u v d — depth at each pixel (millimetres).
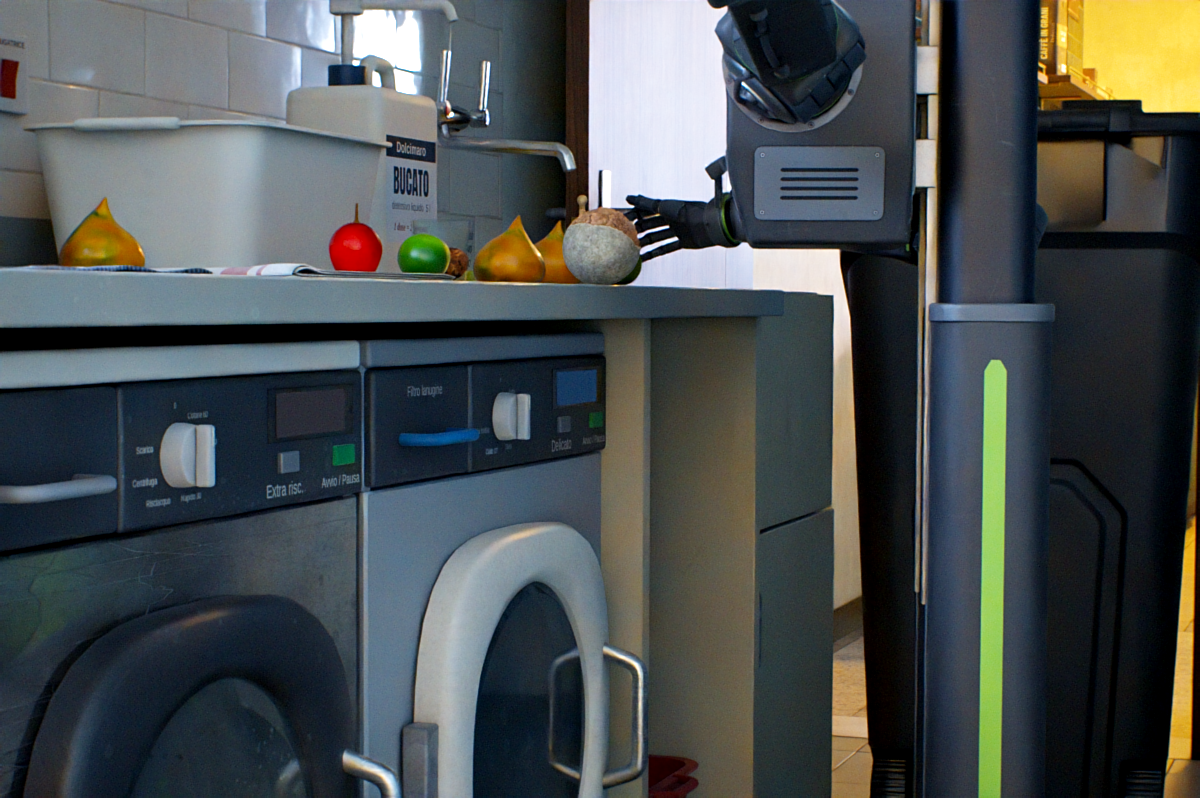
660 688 3006
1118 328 3628
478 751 2346
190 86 2818
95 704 1489
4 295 1320
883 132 2012
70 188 2338
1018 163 2041
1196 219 3603
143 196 2316
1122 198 3609
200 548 1688
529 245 2482
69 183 2338
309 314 1684
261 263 2335
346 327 2627
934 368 2065
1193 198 3599
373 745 1978
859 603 6262
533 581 2230
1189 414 3647
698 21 4417
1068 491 3651
